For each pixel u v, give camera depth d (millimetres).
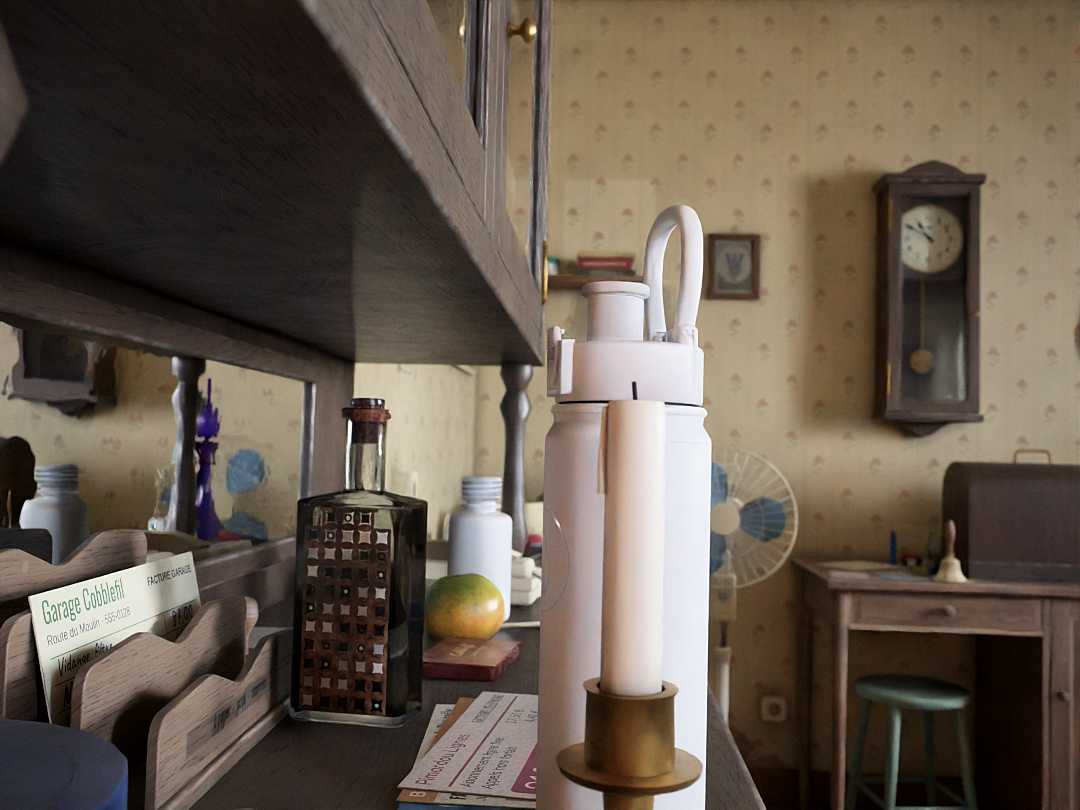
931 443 3001
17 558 538
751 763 2988
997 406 2993
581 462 400
